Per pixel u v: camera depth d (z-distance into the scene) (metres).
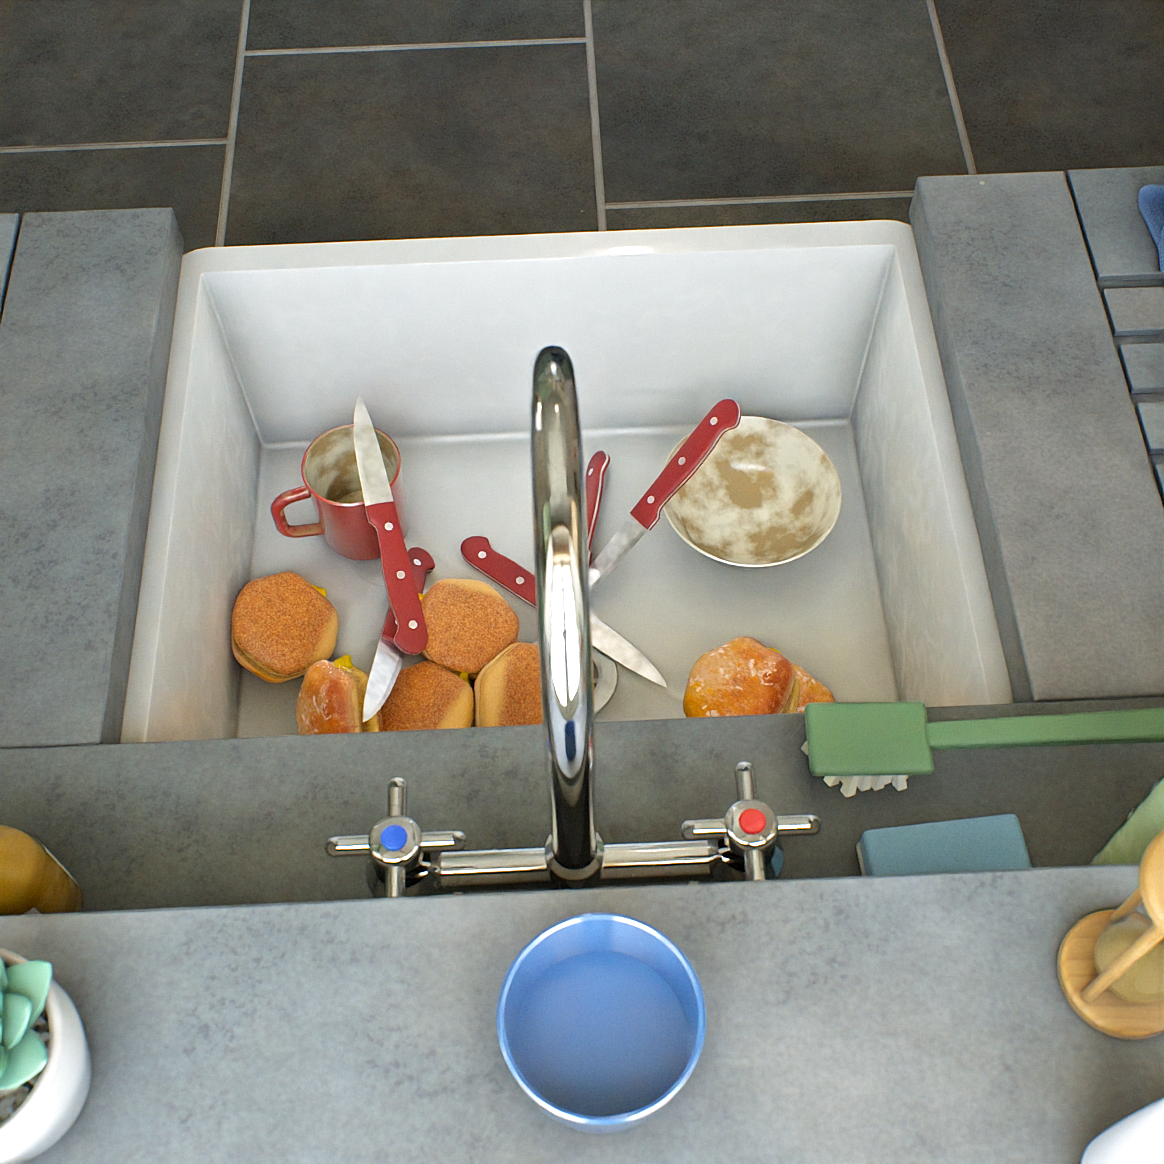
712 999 0.644
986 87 2.485
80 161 2.419
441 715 1.130
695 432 1.202
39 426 1.009
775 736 0.883
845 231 1.148
